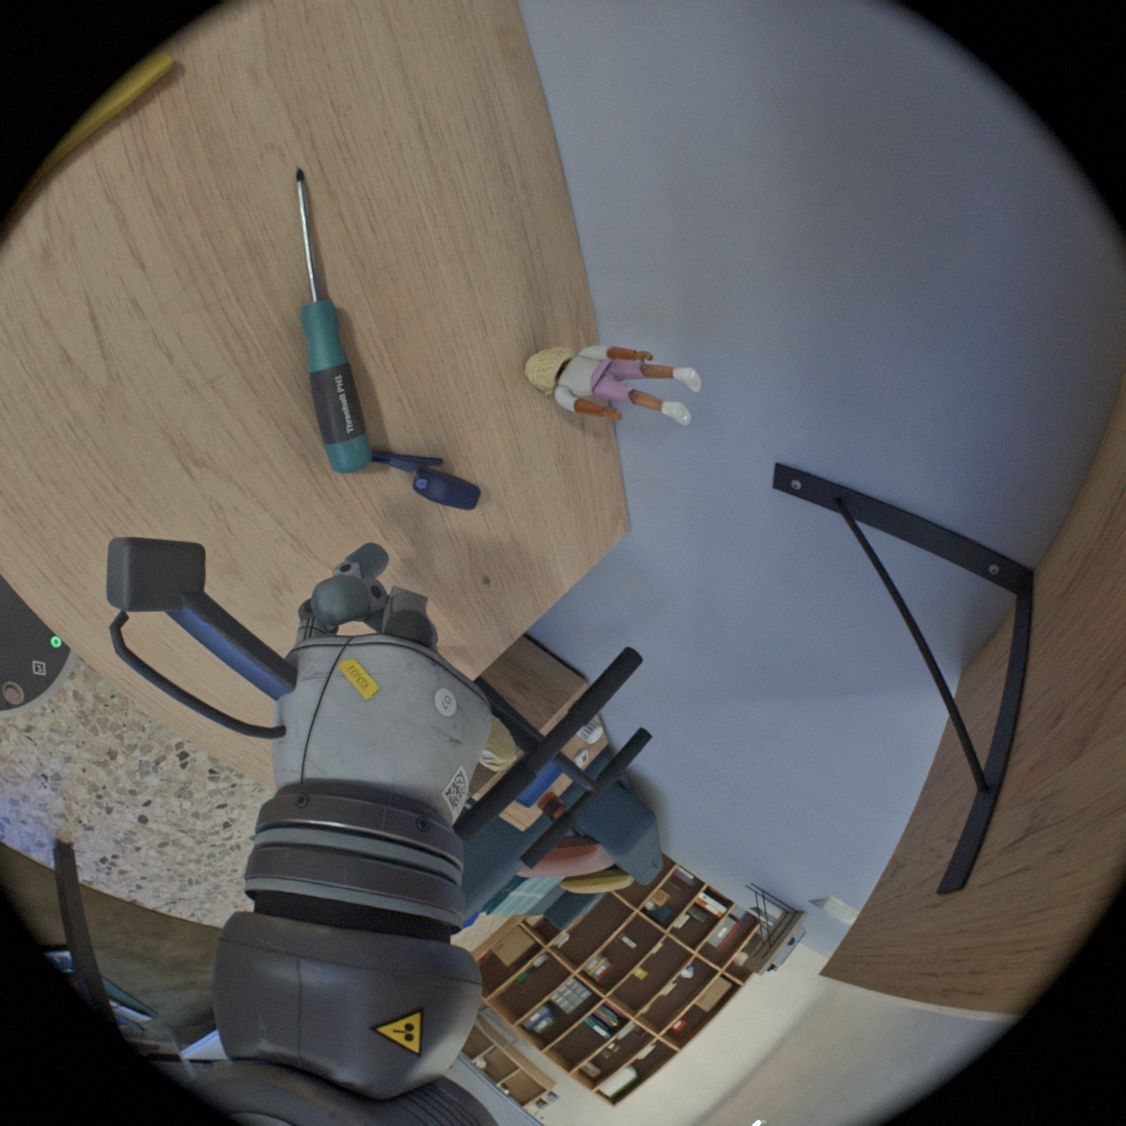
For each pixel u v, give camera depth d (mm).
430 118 181
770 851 968
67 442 125
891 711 378
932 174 116
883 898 177
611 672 529
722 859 1440
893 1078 713
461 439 310
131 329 132
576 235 299
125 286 119
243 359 184
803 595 387
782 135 156
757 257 225
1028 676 152
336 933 63
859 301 198
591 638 844
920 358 191
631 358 278
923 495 241
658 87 173
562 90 207
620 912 3347
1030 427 156
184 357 160
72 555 143
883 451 248
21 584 119
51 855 500
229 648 97
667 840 1985
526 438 353
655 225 255
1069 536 147
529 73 197
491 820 440
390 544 301
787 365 263
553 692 998
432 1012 56
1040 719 120
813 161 157
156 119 80
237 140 120
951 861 128
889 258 168
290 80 115
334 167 164
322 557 266
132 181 92
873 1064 951
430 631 134
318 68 120
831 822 623
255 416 202
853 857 646
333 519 262
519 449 353
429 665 123
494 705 577
